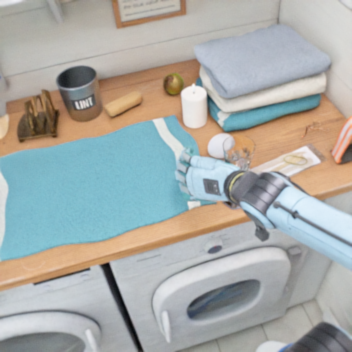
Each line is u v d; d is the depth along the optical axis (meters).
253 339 1.627
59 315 1.121
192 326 1.326
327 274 1.549
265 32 1.180
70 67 1.207
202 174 0.783
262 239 0.740
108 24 1.252
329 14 1.108
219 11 1.326
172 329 1.299
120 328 1.335
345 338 0.740
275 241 1.158
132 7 1.226
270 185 0.634
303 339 0.774
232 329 1.601
